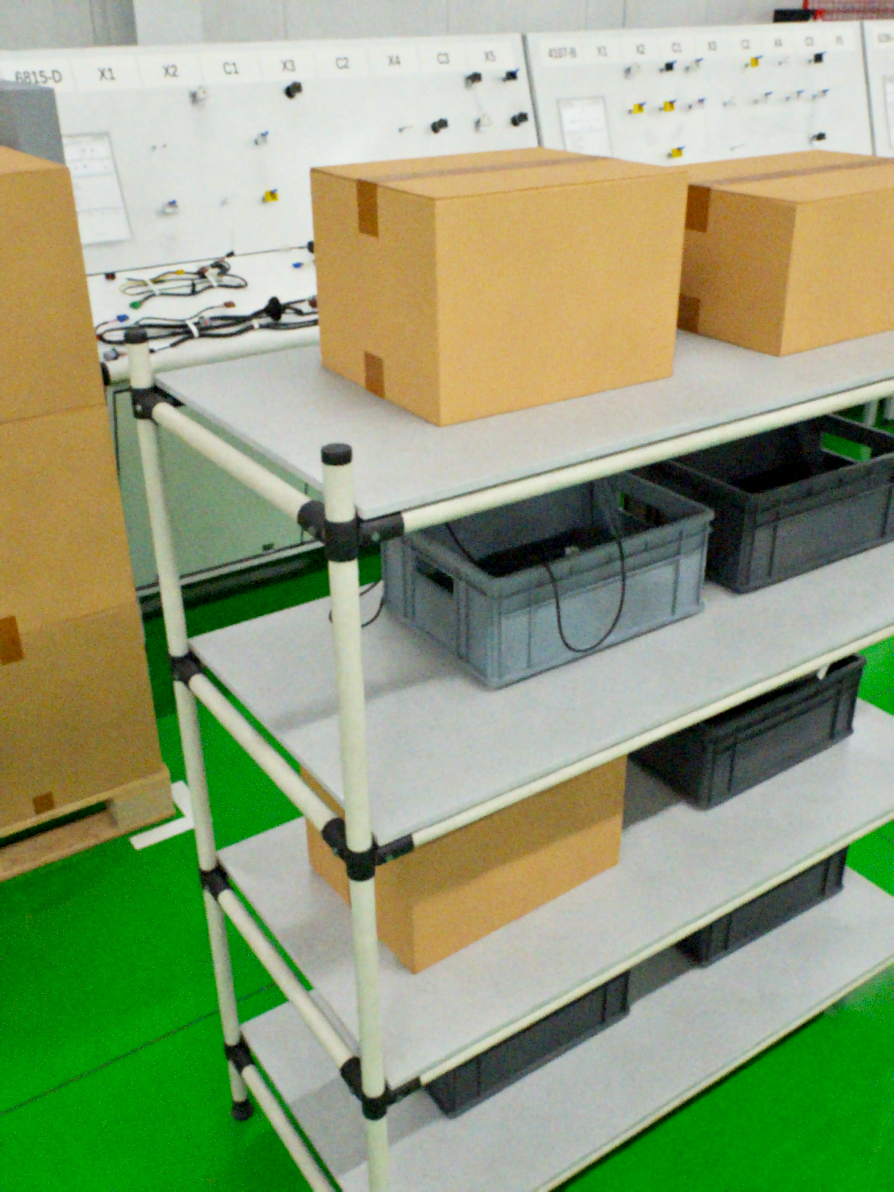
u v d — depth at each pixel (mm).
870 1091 2158
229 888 1821
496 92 4012
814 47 4804
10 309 2235
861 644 1701
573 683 1567
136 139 3380
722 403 1365
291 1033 2046
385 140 3804
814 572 1857
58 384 2344
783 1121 2103
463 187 1240
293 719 1498
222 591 4018
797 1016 2068
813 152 1873
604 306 1357
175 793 2997
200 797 1782
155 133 3407
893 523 1933
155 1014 2344
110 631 2617
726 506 1758
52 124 2669
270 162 3602
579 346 1361
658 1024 2053
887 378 1499
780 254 1485
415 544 1621
